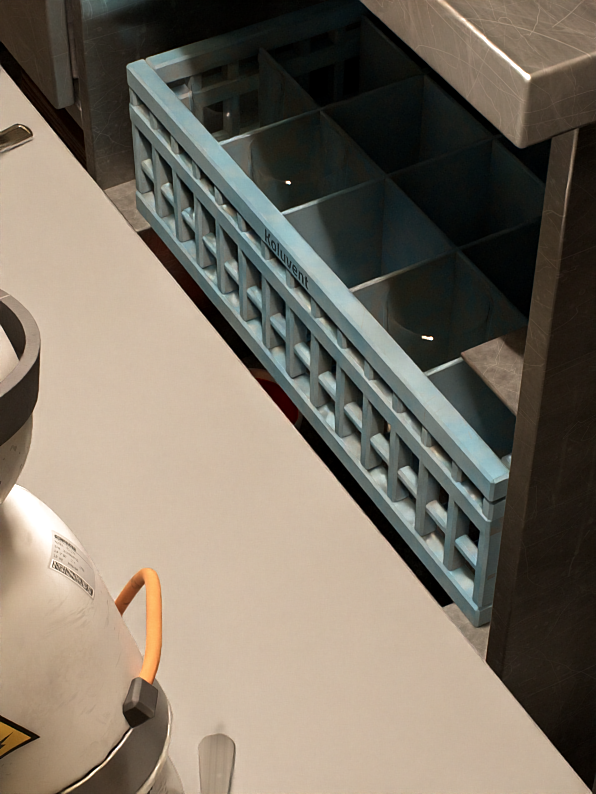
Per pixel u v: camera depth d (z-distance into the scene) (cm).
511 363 105.6
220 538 84.1
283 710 77.4
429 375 120.0
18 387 47.3
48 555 53.4
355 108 141.8
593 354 98.7
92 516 85.0
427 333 132.7
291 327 131.8
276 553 83.5
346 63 159.1
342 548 83.7
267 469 87.1
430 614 81.0
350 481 165.5
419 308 130.4
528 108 81.8
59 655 53.9
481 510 114.7
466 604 121.5
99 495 85.9
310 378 131.8
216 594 81.8
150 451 87.9
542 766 75.5
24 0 146.1
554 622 115.3
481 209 142.0
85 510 85.2
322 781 75.0
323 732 76.7
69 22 146.1
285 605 81.4
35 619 53.0
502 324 126.4
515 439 102.9
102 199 101.2
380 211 136.3
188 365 92.0
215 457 87.6
